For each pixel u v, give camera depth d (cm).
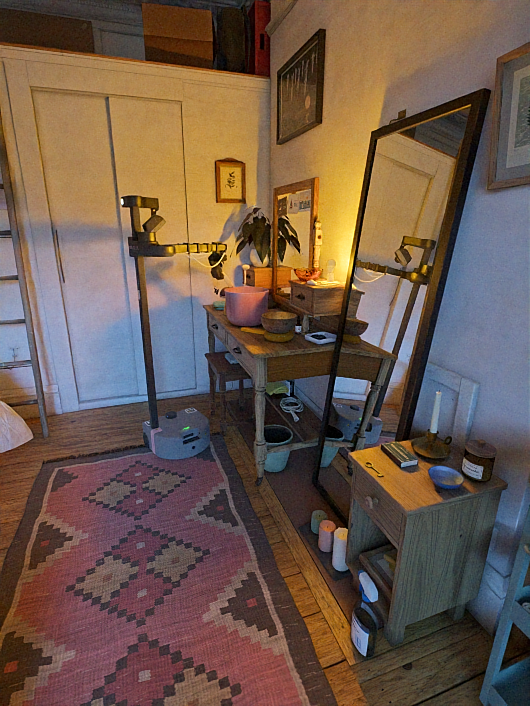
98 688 109.7
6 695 107.9
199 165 259.5
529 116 97.3
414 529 105.9
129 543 160.8
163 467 212.0
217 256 218.3
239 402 277.4
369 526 136.7
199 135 254.2
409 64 137.8
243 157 267.2
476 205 117.5
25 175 229.0
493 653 95.8
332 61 184.8
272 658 117.7
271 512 179.7
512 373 111.6
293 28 219.4
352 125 174.5
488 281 116.2
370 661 117.6
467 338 125.6
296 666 115.6
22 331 252.9
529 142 98.4
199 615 130.7
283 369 182.1
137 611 132.1
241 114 258.9
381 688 110.6
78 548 158.1
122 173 247.0
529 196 101.9
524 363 107.8
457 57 118.6
